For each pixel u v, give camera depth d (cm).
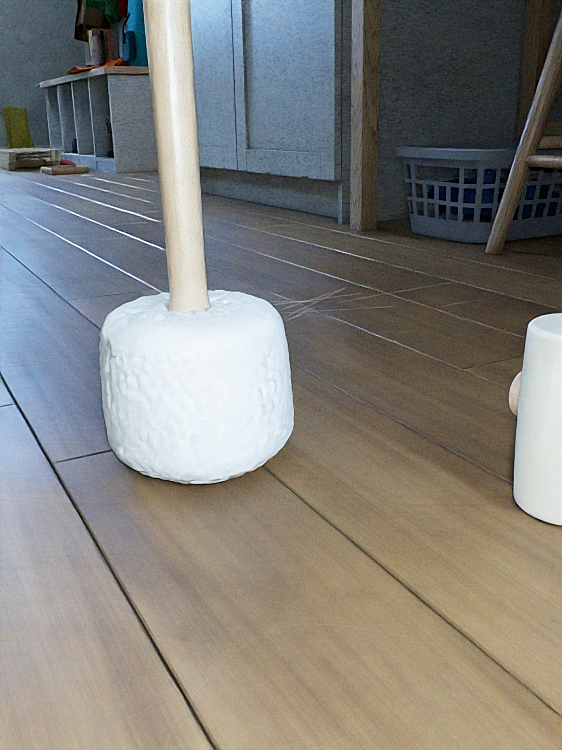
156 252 136.7
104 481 50.4
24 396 66.3
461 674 32.3
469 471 50.7
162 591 38.5
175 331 45.7
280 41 174.1
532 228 142.1
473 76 172.3
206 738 29.3
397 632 35.0
